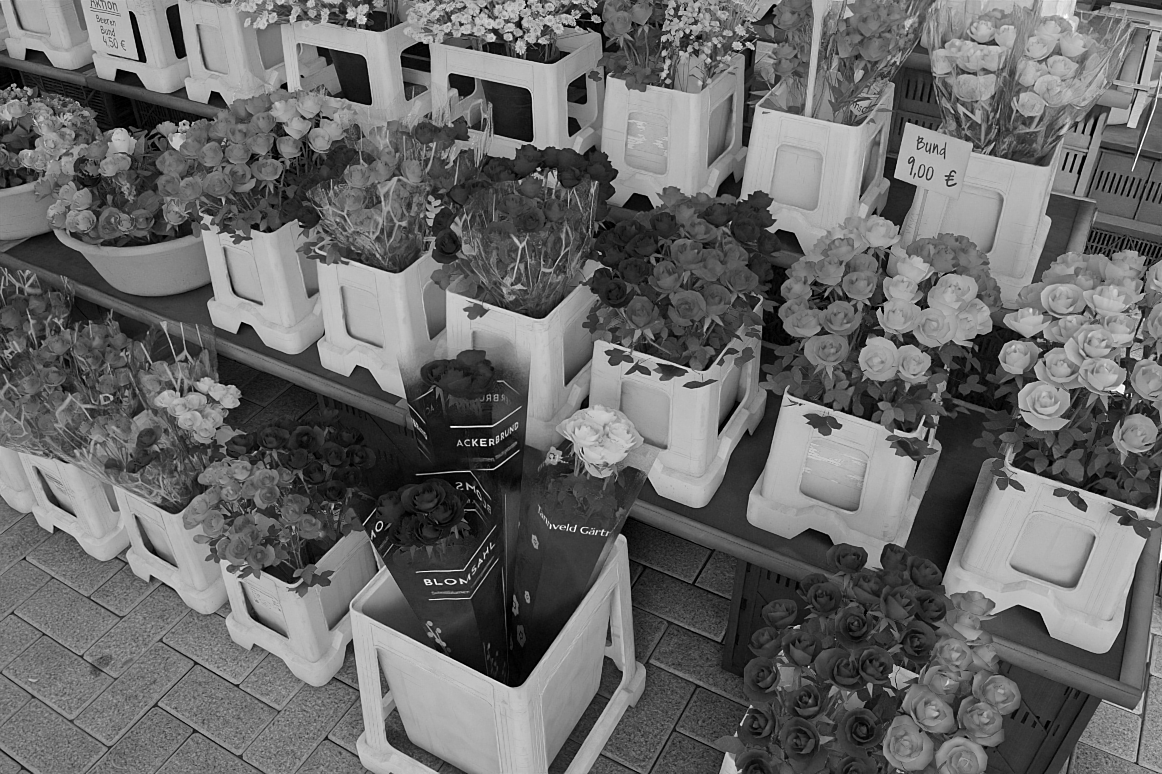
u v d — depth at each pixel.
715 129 1.994
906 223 1.824
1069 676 1.359
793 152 1.793
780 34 2.189
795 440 1.466
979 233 1.705
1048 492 1.297
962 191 1.675
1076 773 1.687
